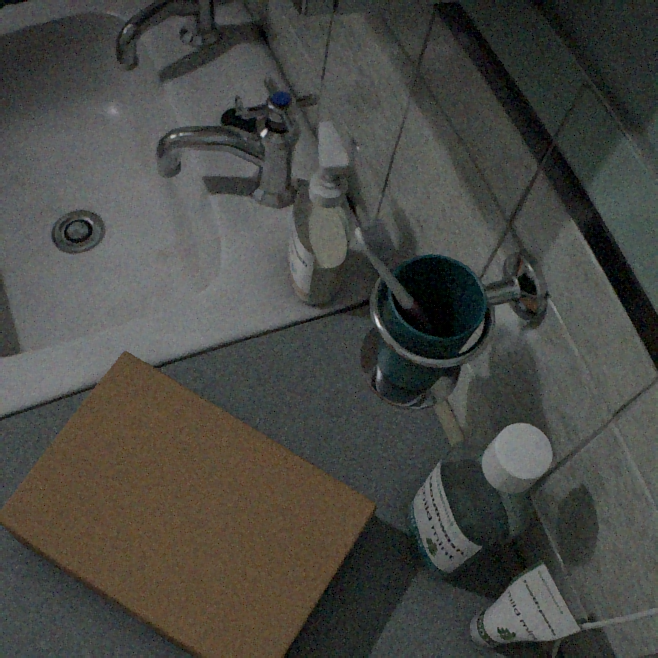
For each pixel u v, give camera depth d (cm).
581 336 48.1
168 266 87.0
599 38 36.5
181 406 60.5
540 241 48.4
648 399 43.9
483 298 48.9
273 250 73.6
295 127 63.2
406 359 49.1
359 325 72.6
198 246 84.0
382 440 69.7
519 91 44.0
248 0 82.2
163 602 56.4
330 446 68.9
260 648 56.4
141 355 68.9
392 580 66.5
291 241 67.9
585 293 46.0
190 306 70.9
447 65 50.1
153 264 87.3
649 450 45.6
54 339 83.2
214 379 69.2
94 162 90.2
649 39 33.3
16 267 85.2
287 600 57.6
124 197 89.4
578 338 48.5
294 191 74.9
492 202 52.1
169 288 86.3
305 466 60.6
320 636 64.4
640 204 38.3
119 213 88.8
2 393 66.3
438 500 57.6
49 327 83.6
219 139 67.4
